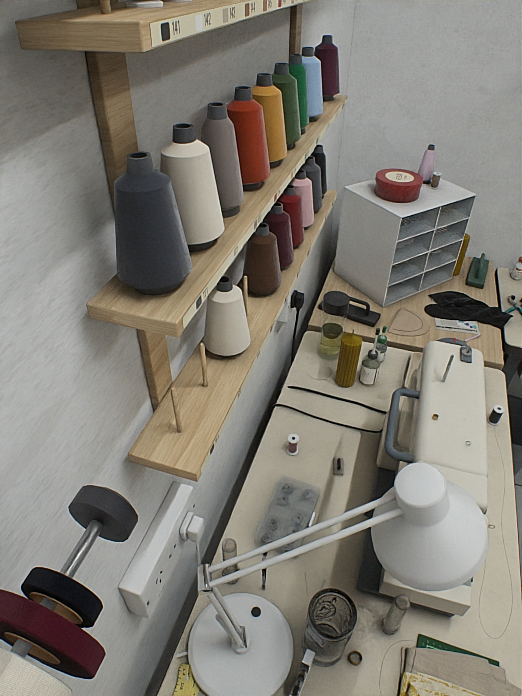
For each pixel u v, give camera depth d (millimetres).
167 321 383
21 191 321
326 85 891
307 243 901
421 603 767
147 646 771
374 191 1397
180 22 285
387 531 536
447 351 870
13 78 291
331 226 1825
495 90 1387
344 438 1088
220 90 596
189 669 721
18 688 250
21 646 278
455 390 794
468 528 511
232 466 1086
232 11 352
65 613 326
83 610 299
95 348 451
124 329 496
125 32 253
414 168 1605
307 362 1281
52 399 403
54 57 320
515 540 898
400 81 1454
